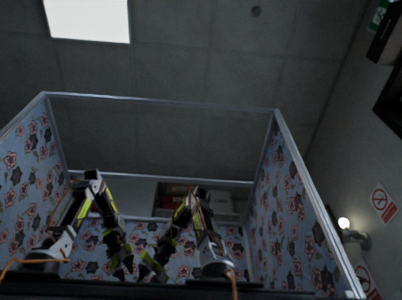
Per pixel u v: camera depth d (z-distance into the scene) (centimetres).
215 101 243.6
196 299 61.6
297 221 104.8
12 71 228.0
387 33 154.7
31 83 234.3
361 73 197.4
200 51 217.3
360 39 201.3
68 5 195.3
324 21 203.2
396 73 162.3
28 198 126.3
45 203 142.4
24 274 63.2
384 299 161.8
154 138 267.9
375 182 175.5
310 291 66.3
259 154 278.3
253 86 234.8
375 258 171.1
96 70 227.1
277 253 123.7
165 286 64.6
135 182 291.3
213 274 71.5
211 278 67.0
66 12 198.1
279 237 122.7
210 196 275.9
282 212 121.2
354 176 197.6
